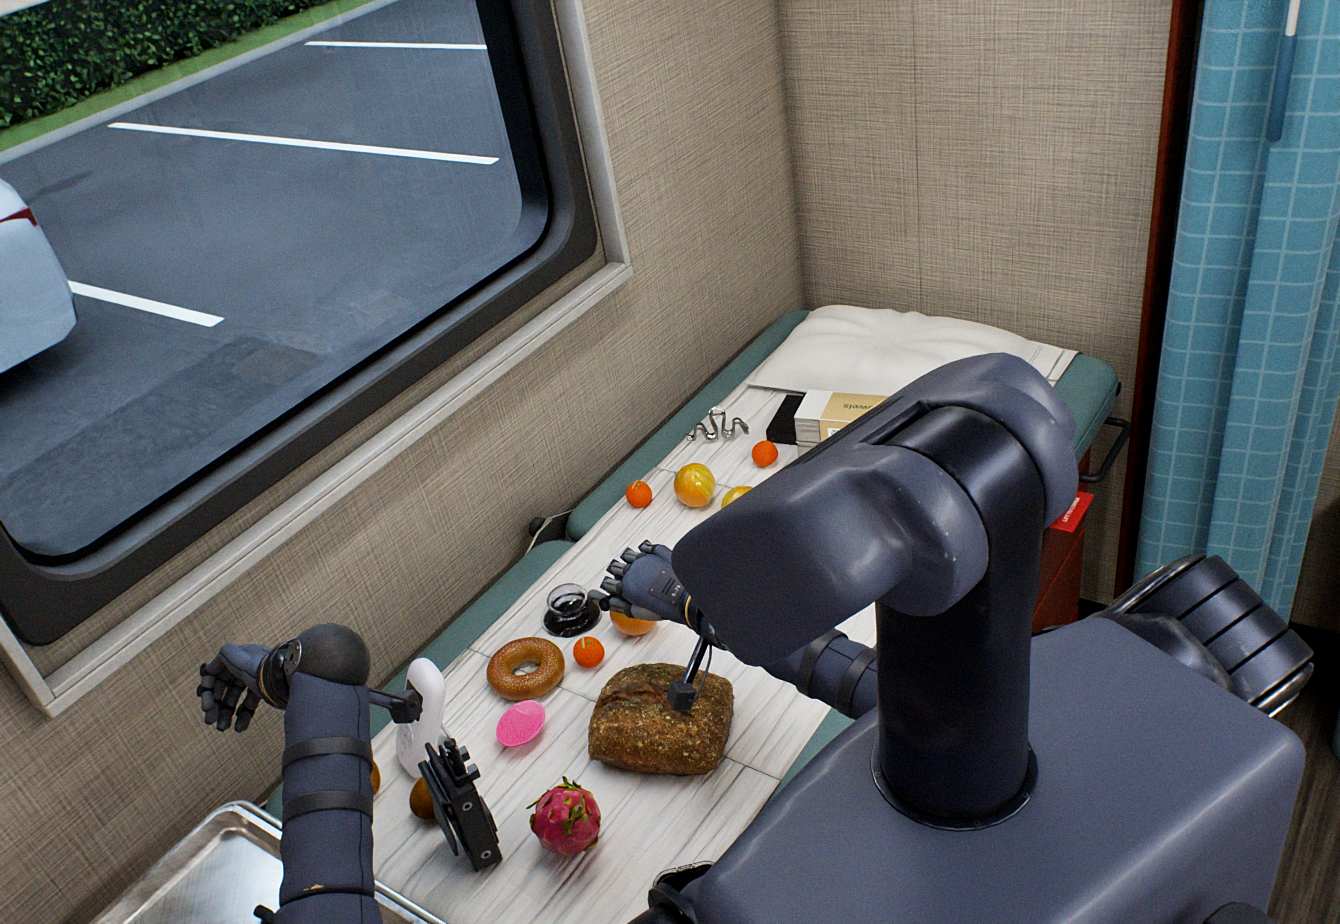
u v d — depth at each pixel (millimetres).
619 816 1288
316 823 879
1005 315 2164
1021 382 486
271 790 1503
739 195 2112
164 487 1318
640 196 1866
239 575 1329
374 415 1501
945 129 2022
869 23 1993
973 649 476
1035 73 1876
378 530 1555
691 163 1963
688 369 2105
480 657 1542
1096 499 2280
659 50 1819
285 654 996
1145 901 510
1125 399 2118
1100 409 1827
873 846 536
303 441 1404
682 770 1298
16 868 1230
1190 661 649
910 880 519
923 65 1979
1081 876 506
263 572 1411
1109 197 1922
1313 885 1925
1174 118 1809
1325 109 1499
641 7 1758
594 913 1192
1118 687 589
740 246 2156
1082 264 2017
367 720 959
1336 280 1658
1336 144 1519
